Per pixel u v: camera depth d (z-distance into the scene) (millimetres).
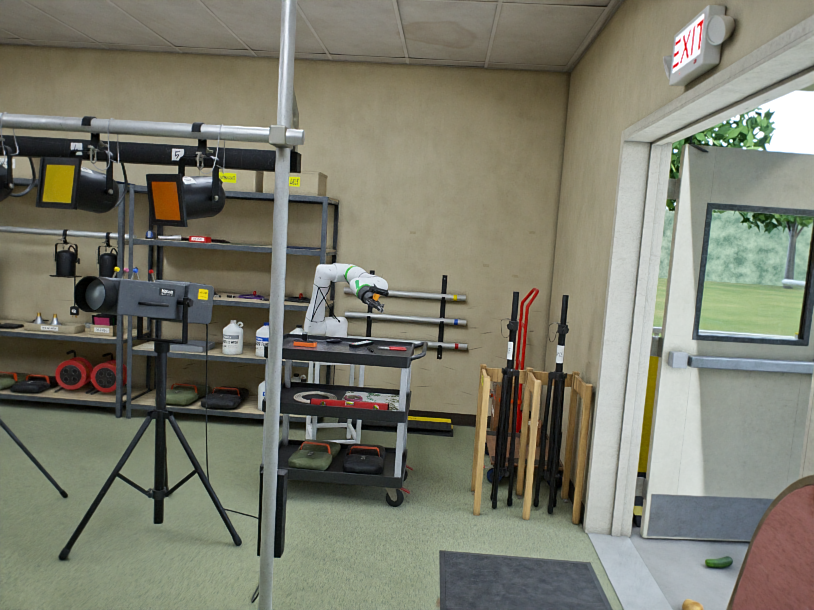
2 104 5212
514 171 5031
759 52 1818
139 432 3019
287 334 3973
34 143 2264
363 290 3676
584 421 3474
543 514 3640
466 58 4731
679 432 3344
